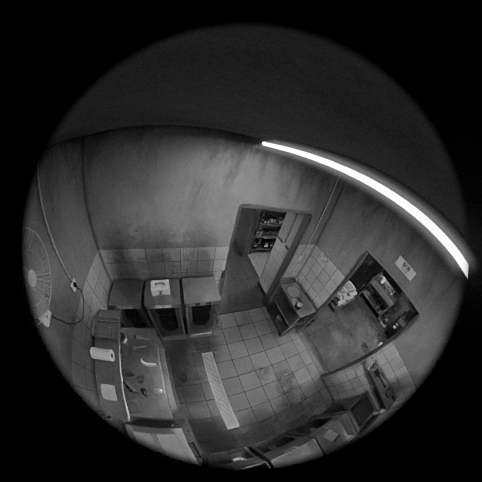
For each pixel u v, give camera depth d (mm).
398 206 1160
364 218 1622
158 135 913
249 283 3625
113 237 1259
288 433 1087
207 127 939
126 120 404
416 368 571
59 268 541
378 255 1453
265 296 3159
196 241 1673
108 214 1108
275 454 518
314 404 1544
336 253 2070
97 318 937
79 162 654
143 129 827
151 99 180
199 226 1575
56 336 316
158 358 1242
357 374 1383
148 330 1460
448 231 136
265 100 173
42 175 250
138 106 216
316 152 538
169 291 1624
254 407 1507
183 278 1906
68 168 526
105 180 922
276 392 1759
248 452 687
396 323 2577
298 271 2784
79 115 108
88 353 622
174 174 1172
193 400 1429
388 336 2791
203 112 353
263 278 3435
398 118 53
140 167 1013
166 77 94
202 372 1854
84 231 941
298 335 2745
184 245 1650
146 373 1048
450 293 480
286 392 1765
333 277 2111
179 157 1098
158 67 64
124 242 1346
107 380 576
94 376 532
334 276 2095
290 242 2597
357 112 95
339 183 1819
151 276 1741
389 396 660
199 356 2063
